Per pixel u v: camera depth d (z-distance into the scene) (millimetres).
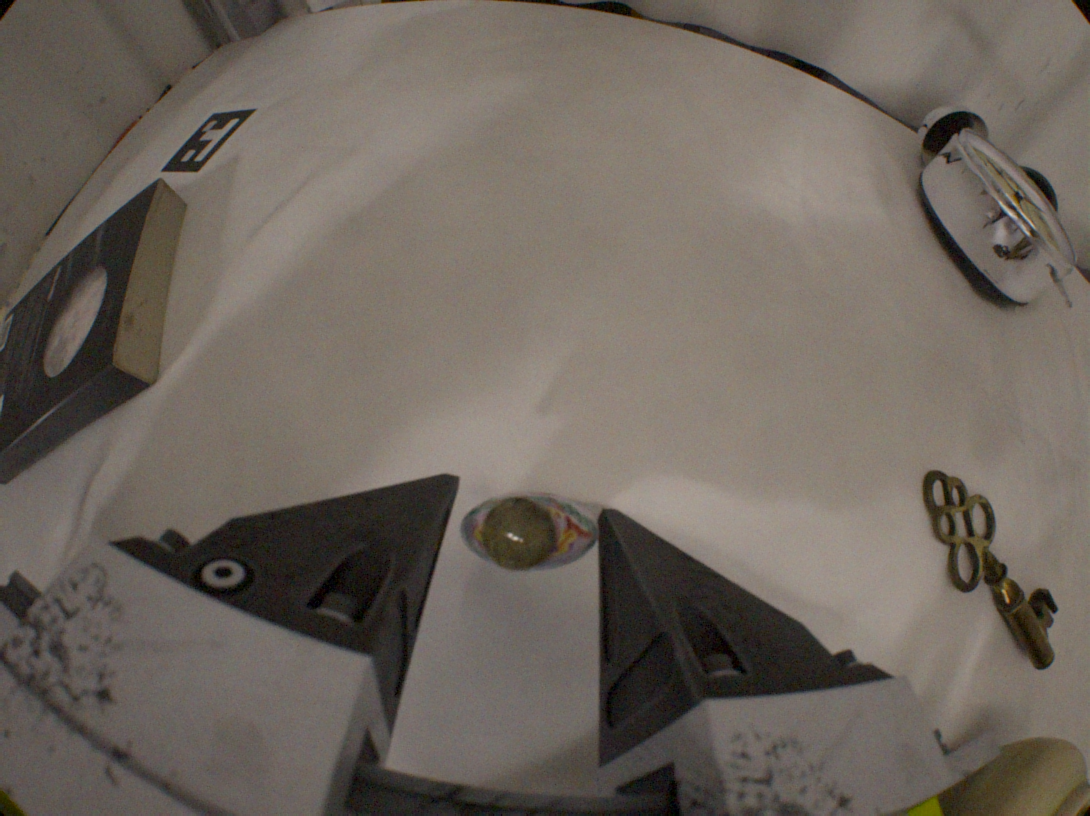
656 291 137
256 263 149
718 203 150
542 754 96
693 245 143
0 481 113
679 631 53
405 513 72
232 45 254
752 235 145
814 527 113
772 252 142
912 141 175
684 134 164
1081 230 129
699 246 143
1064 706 71
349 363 133
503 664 105
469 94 177
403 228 149
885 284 139
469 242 146
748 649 50
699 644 55
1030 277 106
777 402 125
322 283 143
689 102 173
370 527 63
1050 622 80
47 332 119
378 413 127
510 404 127
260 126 185
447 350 133
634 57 188
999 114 124
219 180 172
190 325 142
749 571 110
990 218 100
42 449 118
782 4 162
